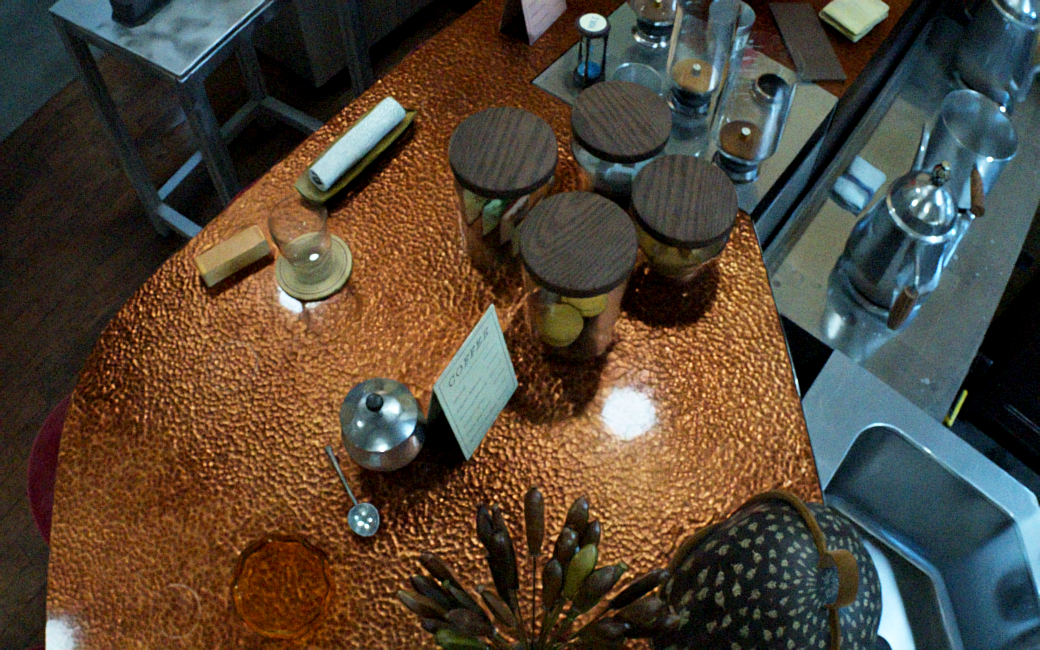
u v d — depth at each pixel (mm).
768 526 594
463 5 2652
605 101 928
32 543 1808
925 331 1157
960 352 1137
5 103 2598
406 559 783
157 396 873
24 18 2852
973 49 1345
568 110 1067
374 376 882
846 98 1117
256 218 990
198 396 872
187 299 935
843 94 1082
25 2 2911
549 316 879
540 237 786
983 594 1066
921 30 1429
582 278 763
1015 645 969
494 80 1097
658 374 876
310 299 927
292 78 2563
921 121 1371
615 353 890
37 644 1677
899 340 1151
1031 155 1336
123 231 2279
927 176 1032
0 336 2109
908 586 1190
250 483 822
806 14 1158
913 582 1192
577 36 1139
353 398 788
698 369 878
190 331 913
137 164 2001
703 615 616
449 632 447
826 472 1034
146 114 2514
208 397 872
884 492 1172
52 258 2240
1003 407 1780
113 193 2353
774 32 1145
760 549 581
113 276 2201
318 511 807
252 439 847
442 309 921
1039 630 914
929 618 1160
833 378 1102
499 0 1182
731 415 850
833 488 1248
